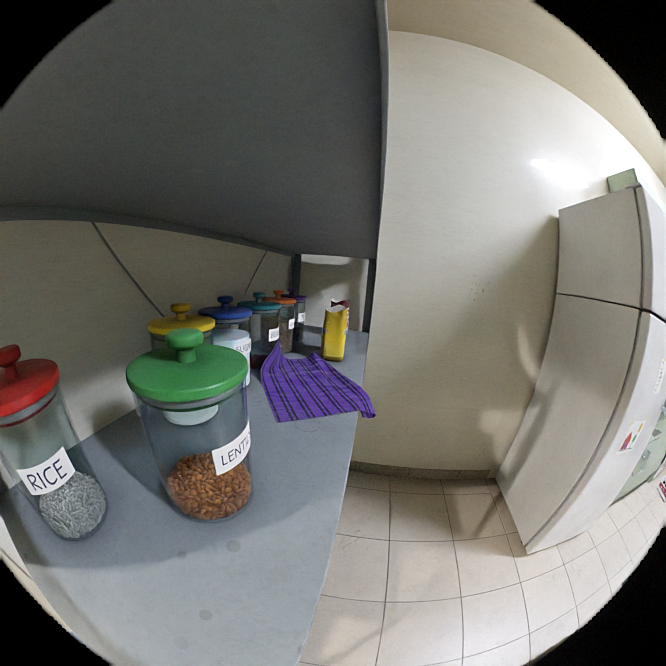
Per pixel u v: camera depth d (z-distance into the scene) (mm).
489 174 812
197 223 397
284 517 199
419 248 982
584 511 387
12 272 104
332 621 423
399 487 1156
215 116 92
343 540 823
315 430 359
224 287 617
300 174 190
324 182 208
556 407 727
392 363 1120
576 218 589
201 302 530
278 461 283
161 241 373
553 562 370
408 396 1137
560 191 703
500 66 529
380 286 1057
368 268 1020
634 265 286
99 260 250
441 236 947
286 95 80
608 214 372
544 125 600
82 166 93
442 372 1075
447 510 951
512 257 880
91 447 209
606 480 343
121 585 66
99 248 245
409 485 1166
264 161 162
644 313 256
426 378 1098
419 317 1048
